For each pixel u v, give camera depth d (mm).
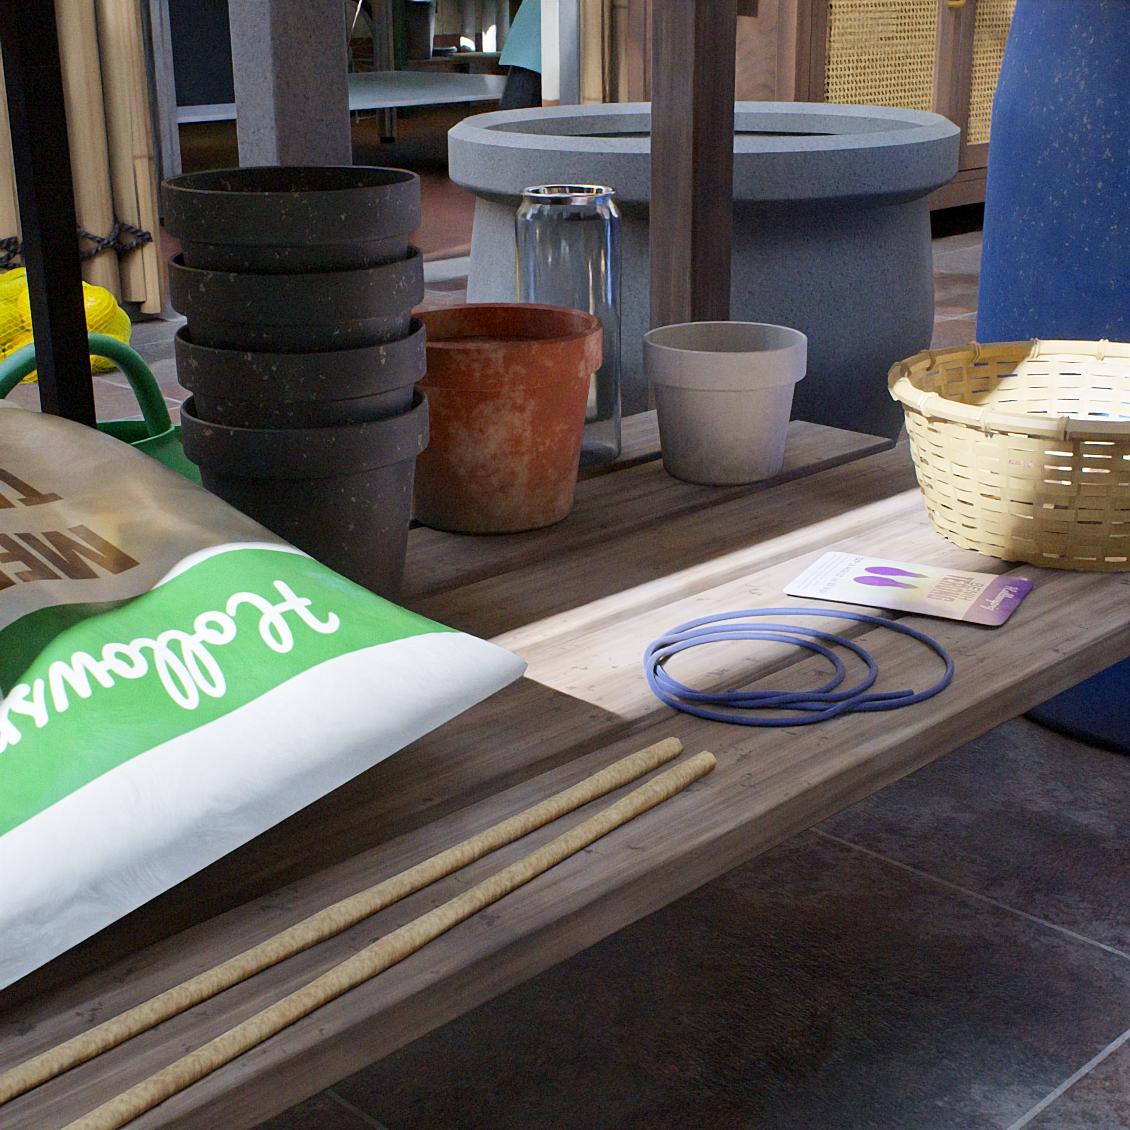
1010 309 1248
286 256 778
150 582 625
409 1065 907
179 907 588
